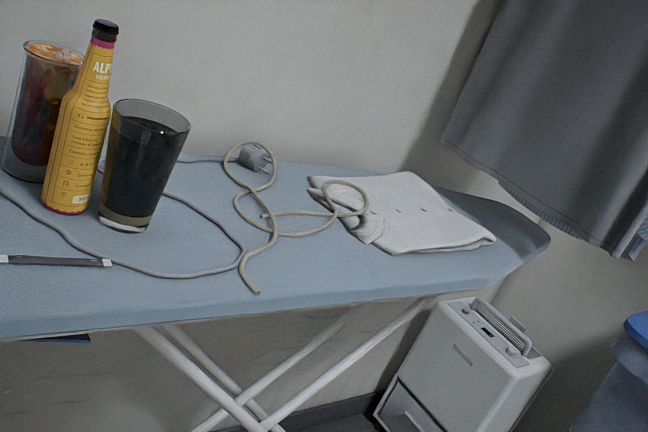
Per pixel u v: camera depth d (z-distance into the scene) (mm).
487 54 1232
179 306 661
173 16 917
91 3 840
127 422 1366
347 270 871
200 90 1013
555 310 1927
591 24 1075
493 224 1299
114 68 909
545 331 1950
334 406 1848
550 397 1930
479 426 1635
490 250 1158
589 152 1084
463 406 1674
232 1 958
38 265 624
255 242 841
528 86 1169
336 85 1175
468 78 1269
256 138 1135
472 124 1261
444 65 1316
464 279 1000
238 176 1012
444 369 1726
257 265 790
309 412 1782
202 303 679
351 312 1288
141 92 955
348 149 1290
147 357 1288
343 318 1283
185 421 1486
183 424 1488
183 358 890
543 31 1140
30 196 727
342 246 932
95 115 674
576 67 1094
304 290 781
